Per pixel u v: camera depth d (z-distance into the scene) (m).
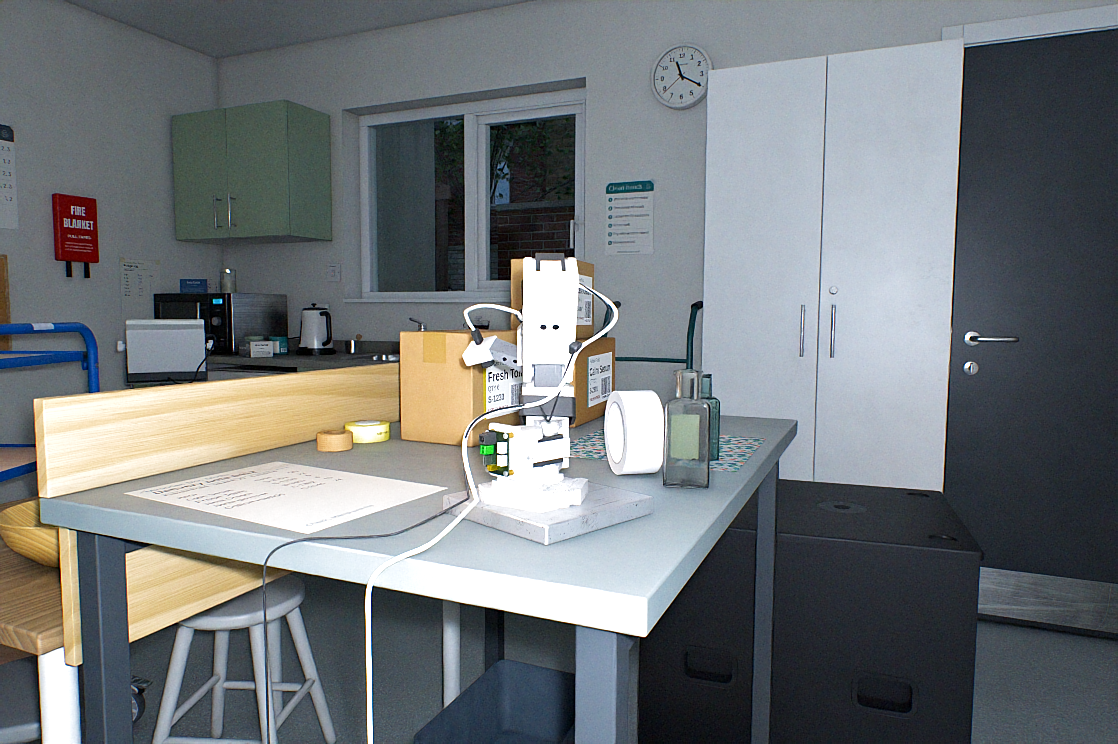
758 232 2.466
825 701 1.585
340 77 3.661
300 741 1.914
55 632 0.857
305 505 0.791
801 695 1.600
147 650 2.422
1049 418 2.552
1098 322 2.476
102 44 3.405
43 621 0.877
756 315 2.487
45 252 3.209
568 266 0.698
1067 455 2.538
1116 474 2.486
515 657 2.385
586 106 3.153
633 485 0.891
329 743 1.903
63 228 3.236
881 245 2.317
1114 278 2.450
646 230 3.083
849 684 1.566
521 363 0.860
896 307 2.312
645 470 0.931
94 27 3.368
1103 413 2.488
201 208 3.679
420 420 1.175
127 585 0.905
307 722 2.003
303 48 3.741
